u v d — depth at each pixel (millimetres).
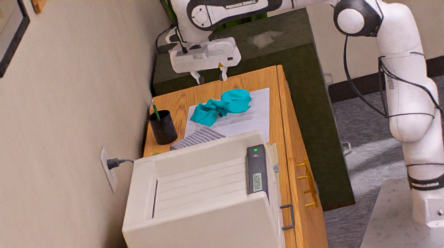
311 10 4944
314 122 4092
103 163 3015
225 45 2876
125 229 2569
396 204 3044
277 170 3118
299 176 3148
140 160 2890
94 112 3085
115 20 3730
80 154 2816
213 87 3820
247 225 2560
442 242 2813
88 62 3170
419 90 2720
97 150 3007
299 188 3106
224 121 3531
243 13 2710
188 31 2860
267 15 4953
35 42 2664
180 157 2872
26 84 2499
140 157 3561
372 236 2930
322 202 4250
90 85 3121
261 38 4122
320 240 3474
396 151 4550
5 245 2093
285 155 3190
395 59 2697
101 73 3303
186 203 2724
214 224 2559
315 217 3523
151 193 2739
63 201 2554
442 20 4970
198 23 2739
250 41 4129
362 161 4554
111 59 3500
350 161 4584
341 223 4157
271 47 4010
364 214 4169
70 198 2619
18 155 2309
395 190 3114
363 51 5036
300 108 4065
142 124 3736
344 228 4119
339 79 5100
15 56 2470
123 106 3499
